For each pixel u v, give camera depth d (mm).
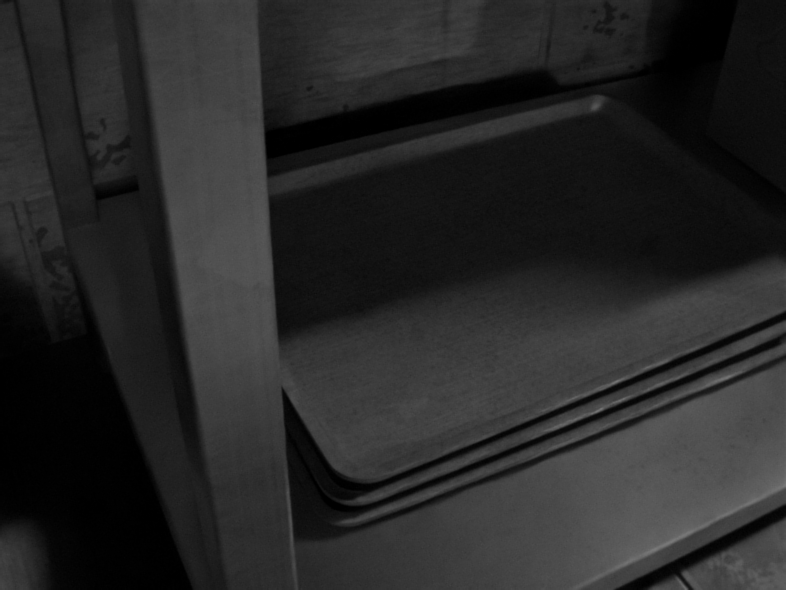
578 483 675
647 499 665
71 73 786
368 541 632
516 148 910
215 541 408
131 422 712
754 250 803
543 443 670
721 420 724
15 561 828
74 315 1031
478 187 858
